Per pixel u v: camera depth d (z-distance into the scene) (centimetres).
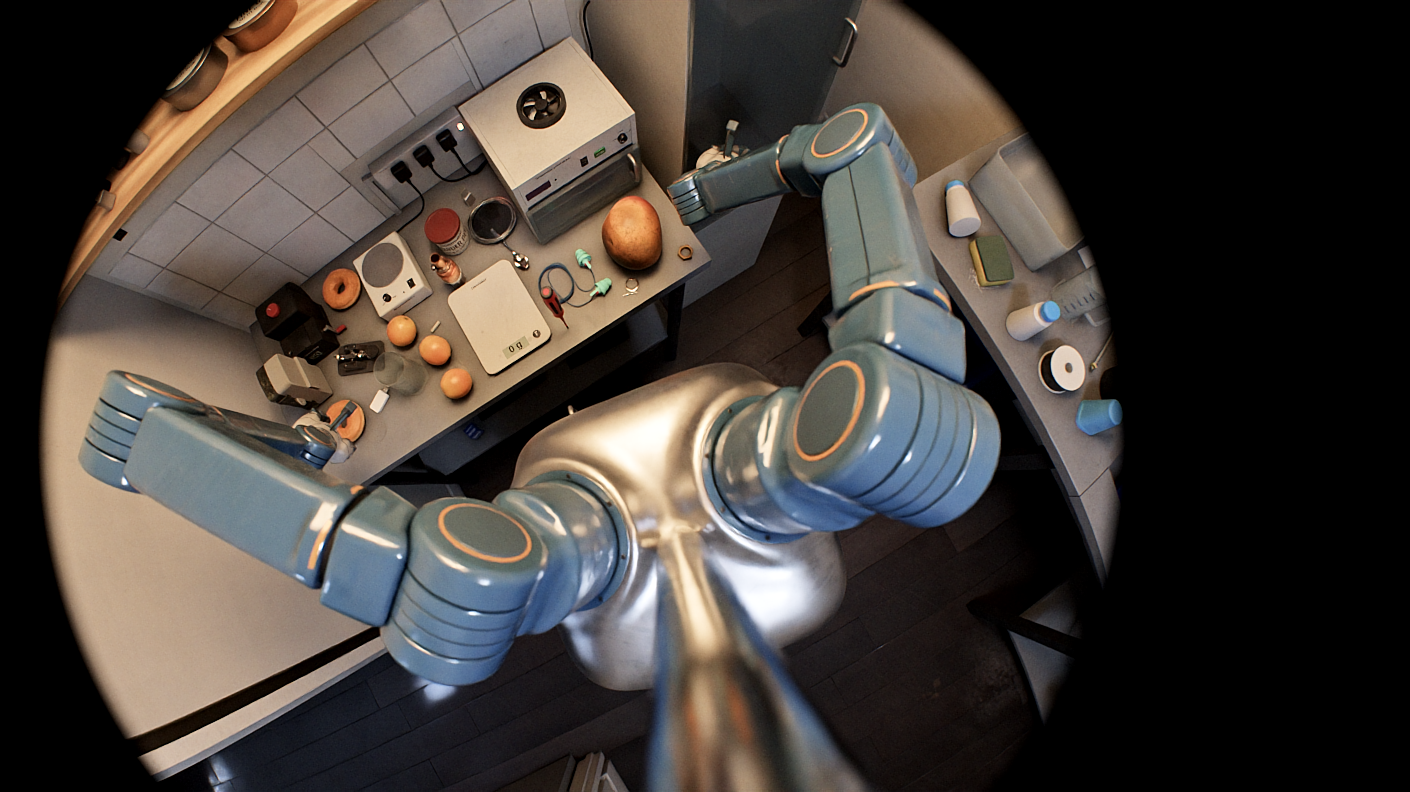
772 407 40.5
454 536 33.8
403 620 33.7
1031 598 154.9
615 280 102.4
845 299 37.0
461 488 195.3
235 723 64.0
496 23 81.2
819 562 48.8
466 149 107.3
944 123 124.5
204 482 34.1
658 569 33.9
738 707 10.1
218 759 207.3
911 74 123.5
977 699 155.5
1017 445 160.3
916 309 32.1
